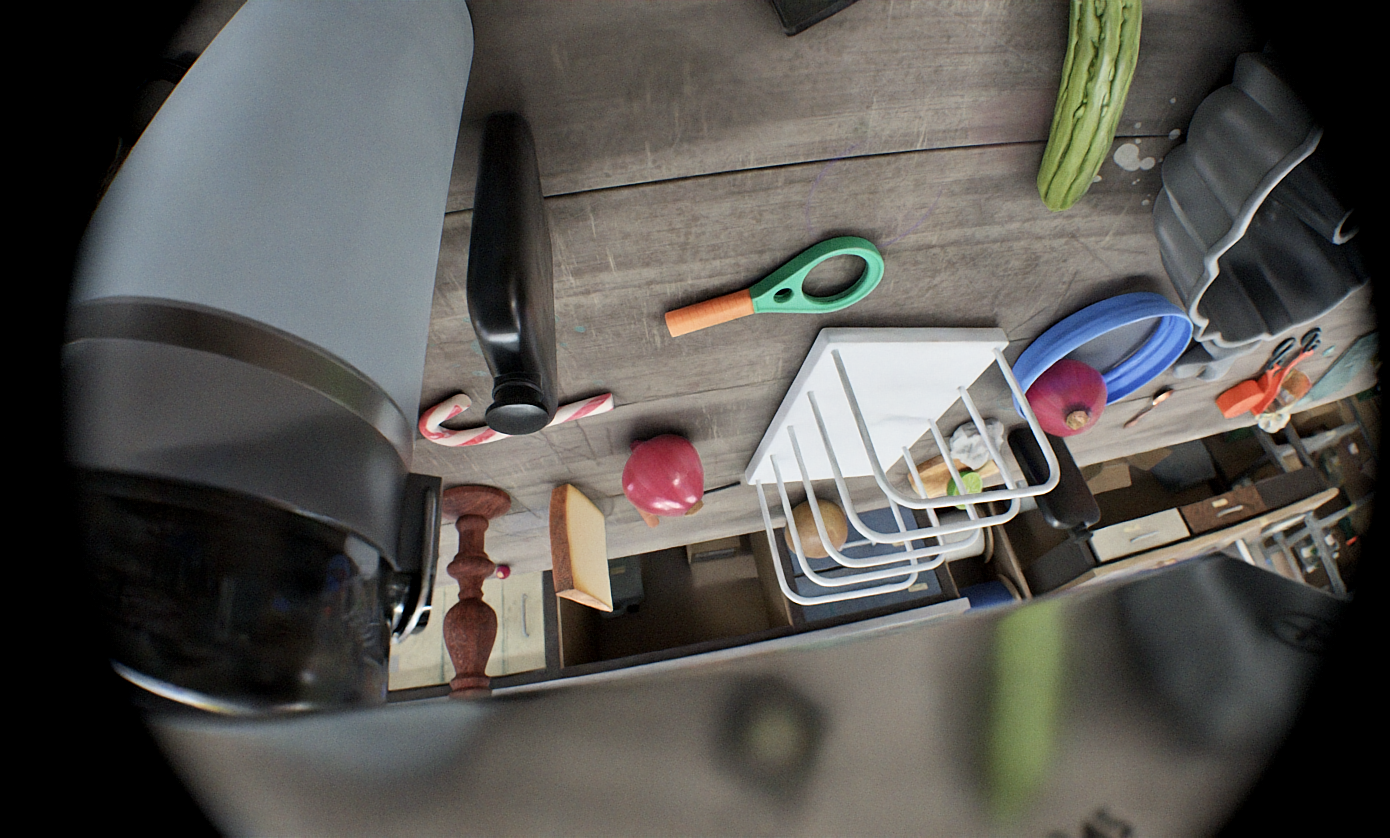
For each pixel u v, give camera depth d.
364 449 0.095
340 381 0.093
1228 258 0.418
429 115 0.149
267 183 0.096
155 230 0.080
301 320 0.090
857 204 0.349
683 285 0.380
